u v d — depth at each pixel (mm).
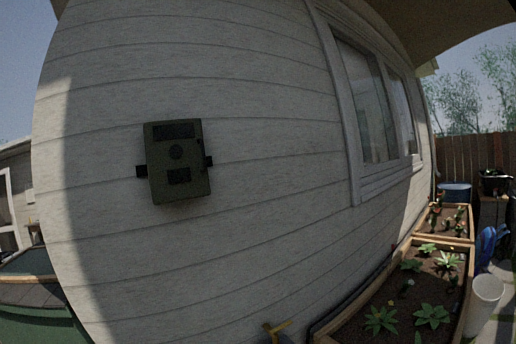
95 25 264
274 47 522
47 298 236
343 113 650
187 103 401
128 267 332
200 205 415
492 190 794
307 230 568
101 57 292
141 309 334
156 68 362
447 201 1396
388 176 865
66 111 264
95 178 306
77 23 233
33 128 217
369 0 671
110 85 313
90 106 294
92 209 301
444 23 538
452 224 984
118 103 326
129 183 343
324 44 629
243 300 461
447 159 1661
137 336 316
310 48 607
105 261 307
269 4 523
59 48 222
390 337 416
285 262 528
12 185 1694
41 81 212
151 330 337
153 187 305
